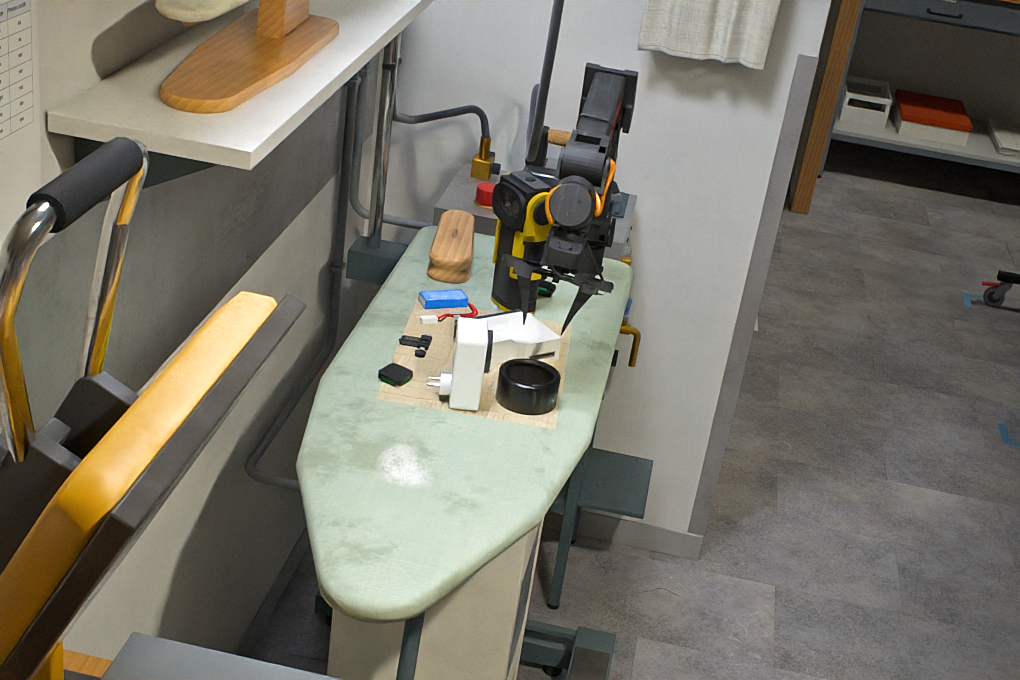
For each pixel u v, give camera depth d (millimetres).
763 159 2887
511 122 2950
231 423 2411
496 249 2341
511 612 2223
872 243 5399
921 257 5336
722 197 2939
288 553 3033
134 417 1032
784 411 4080
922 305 4921
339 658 2331
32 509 1107
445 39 2896
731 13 2670
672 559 3338
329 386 2054
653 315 3089
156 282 1913
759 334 4527
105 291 1167
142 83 1615
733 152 2892
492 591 2212
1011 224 5812
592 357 2247
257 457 2535
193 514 2301
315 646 2890
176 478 1002
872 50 6359
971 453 4004
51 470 1086
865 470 3837
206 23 1871
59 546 961
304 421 2935
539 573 3218
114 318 1791
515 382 2036
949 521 3659
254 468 2497
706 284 3033
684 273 3031
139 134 1481
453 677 2305
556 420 2050
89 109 1515
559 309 2391
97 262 1166
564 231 2045
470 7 2856
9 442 1075
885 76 6400
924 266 5257
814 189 5874
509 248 2308
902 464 3894
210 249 2108
